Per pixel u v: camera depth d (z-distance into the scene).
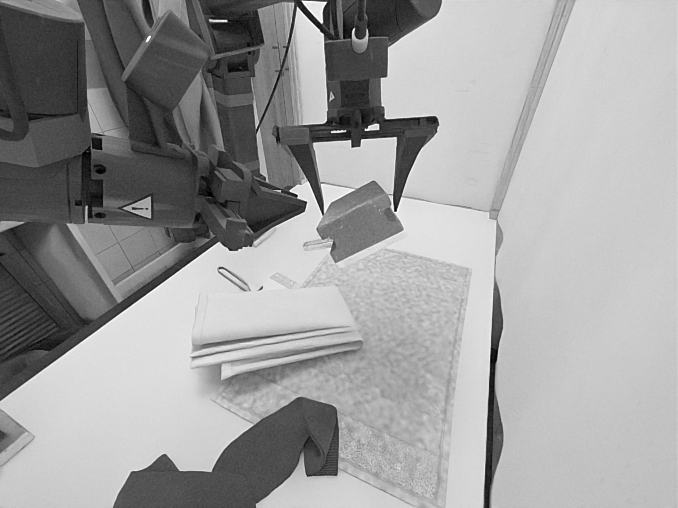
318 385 0.403
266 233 0.701
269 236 0.716
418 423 0.362
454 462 0.331
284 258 0.643
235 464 0.331
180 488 0.308
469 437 0.352
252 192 0.231
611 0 0.321
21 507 0.306
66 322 1.180
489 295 0.542
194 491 0.306
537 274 0.354
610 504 0.152
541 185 0.428
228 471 0.326
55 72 0.134
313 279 0.580
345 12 0.264
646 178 0.187
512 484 0.261
